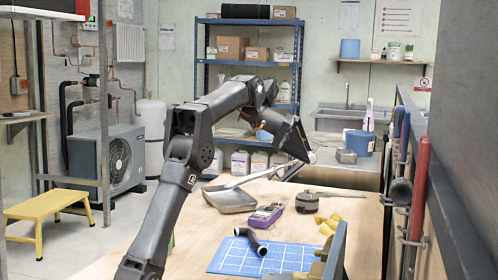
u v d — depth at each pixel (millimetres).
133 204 4160
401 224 1262
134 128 4354
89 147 3800
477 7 484
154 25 5092
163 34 5076
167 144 886
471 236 388
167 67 5134
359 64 4544
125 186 4264
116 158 4444
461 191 481
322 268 755
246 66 4874
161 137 4905
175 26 5024
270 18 4715
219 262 1132
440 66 771
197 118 854
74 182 3628
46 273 2831
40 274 2816
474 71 469
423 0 4278
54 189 3558
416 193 587
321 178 1952
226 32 4872
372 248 1258
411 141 990
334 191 1781
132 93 5013
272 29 4728
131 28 4744
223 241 1259
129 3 4802
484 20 441
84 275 1046
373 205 1629
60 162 3972
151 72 5200
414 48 4377
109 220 3624
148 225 823
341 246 791
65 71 3934
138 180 4487
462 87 533
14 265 2918
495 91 372
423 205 584
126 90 4892
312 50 4650
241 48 4603
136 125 4532
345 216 1504
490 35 409
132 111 4881
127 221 3742
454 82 598
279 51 4544
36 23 3643
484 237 366
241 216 1467
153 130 4829
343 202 1649
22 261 2976
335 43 4574
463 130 501
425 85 4398
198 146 853
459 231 398
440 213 463
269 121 1093
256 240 1215
